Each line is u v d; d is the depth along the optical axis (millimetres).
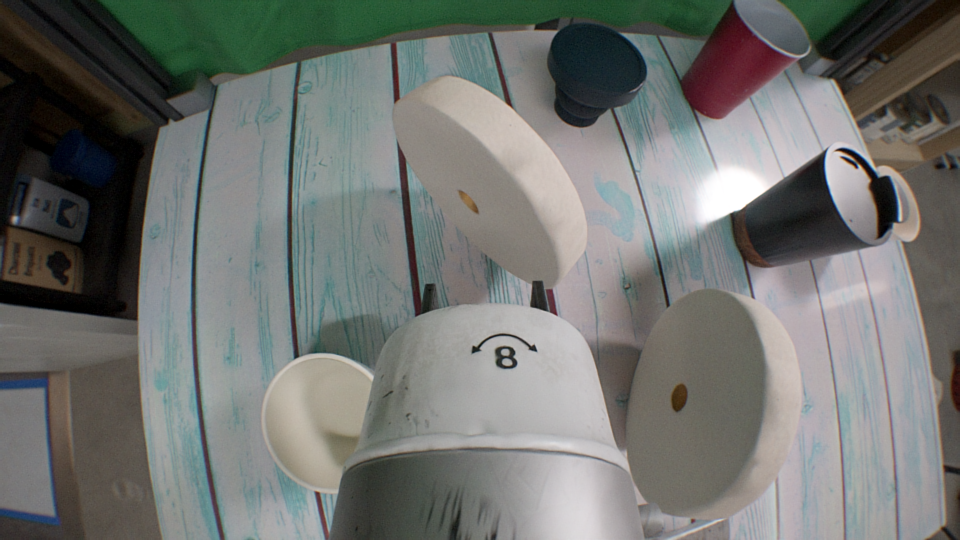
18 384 976
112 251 1009
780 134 334
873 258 308
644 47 349
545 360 93
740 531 251
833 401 275
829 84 360
